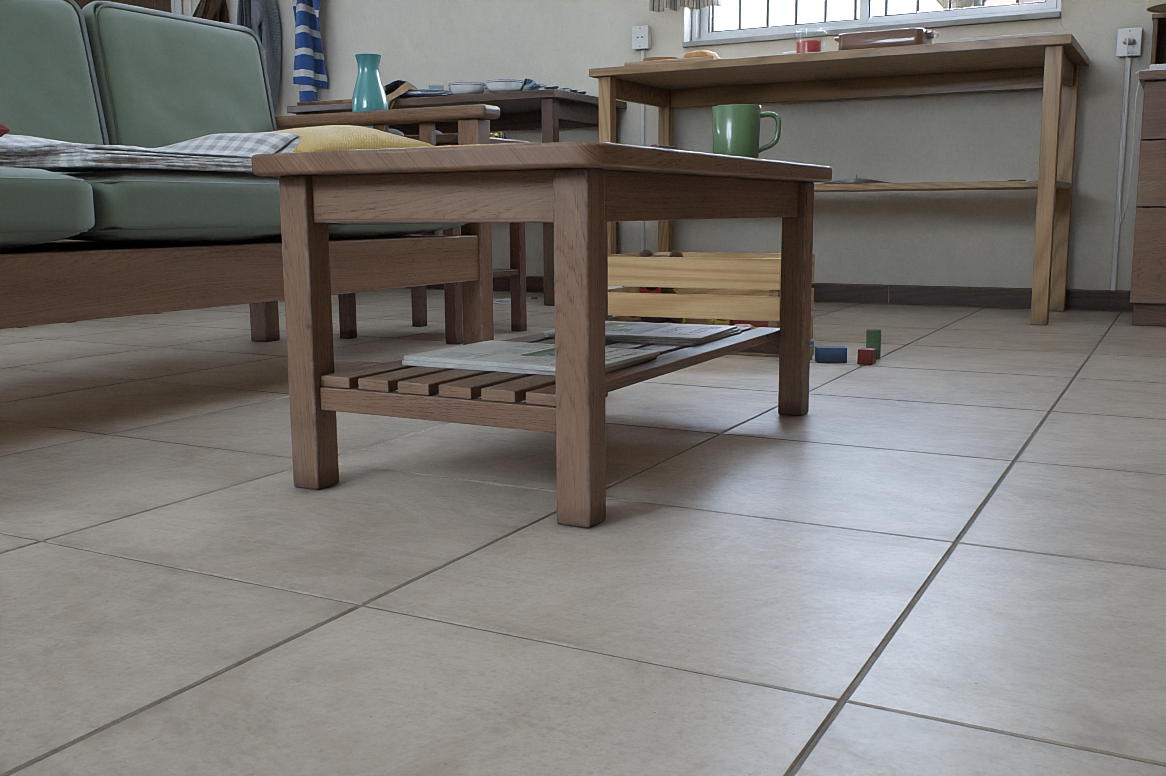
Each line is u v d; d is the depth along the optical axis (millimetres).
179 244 2122
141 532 1282
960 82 3980
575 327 1252
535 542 1233
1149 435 1788
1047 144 3388
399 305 4366
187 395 2244
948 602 1038
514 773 727
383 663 906
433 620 1005
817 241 4373
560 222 1242
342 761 745
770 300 2746
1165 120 3297
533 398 1308
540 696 842
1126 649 924
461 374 1456
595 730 787
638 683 864
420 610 1026
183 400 2185
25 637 967
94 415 2028
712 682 865
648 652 925
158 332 3436
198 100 2716
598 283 1259
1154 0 3391
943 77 4004
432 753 755
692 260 2817
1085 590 1067
